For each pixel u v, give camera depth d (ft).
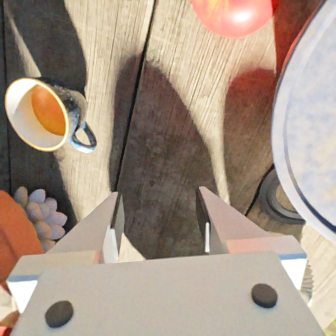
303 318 0.189
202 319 0.190
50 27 0.827
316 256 0.925
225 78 0.752
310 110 0.374
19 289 0.275
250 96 0.755
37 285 0.221
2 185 1.213
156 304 0.202
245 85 0.746
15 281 0.271
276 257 0.243
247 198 0.899
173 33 0.738
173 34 0.739
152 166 0.947
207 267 0.234
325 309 1.016
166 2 0.709
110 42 0.797
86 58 0.840
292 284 0.215
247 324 0.186
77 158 1.025
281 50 0.686
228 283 0.218
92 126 0.943
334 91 0.356
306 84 0.361
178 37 0.739
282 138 0.395
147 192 1.003
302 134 0.391
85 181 1.065
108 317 0.193
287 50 0.682
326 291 0.978
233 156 0.847
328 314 1.023
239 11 0.516
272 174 0.816
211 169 0.888
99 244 0.334
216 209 0.407
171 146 0.891
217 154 0.859
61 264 0.285
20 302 0.283
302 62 0.348
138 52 0.789
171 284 0.218
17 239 0.920
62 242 0.341
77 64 0.857
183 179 0.935
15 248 0.916
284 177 0.421
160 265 0.238
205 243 0.412
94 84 0.871
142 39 0.773
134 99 0.885
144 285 0.218
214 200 0.435
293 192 0.428
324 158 0.397
